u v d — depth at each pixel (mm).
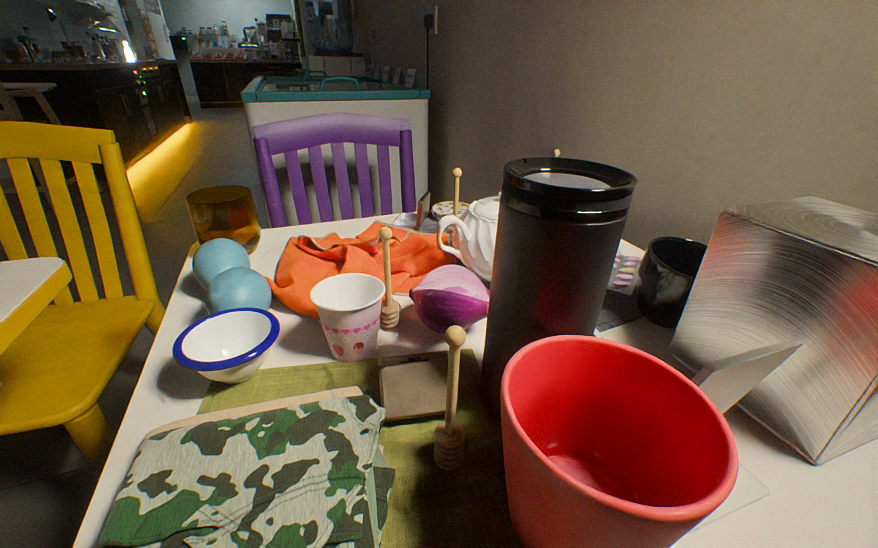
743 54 502
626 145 699
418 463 267
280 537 211
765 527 234
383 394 290
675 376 212
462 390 326
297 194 1060
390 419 286
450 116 1428
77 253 951
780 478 261
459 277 389
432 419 299
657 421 222
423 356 316
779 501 248
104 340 856
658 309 389
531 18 899
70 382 746
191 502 225
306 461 248
